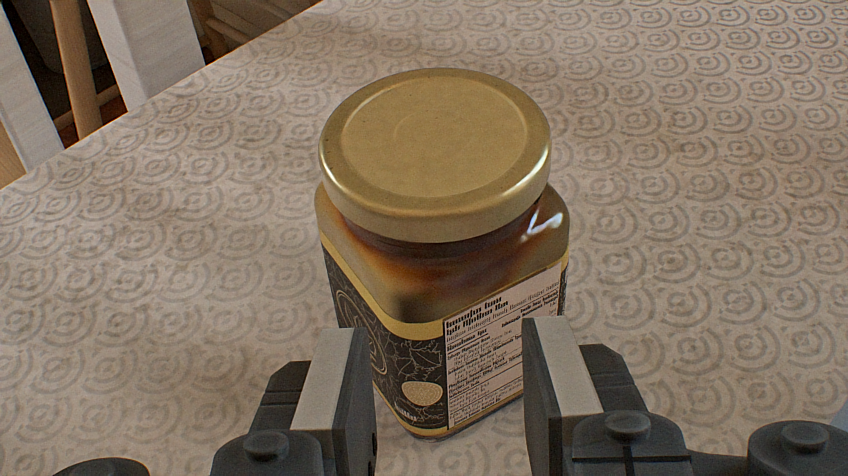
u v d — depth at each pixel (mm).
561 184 306
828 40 354
